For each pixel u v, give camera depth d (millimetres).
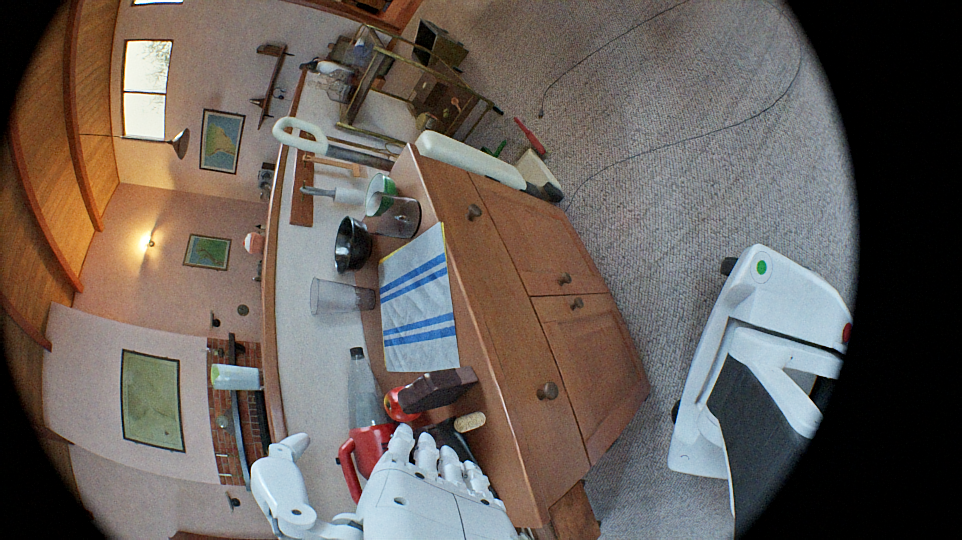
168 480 1294
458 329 432
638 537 369
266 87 3091
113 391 1245
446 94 1608
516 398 367
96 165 1975
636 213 831
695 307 592
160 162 3151
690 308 608
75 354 1018
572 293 657
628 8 741
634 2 701
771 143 318
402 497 78
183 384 1939
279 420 471
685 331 607
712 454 218
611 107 915
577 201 1058
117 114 2064
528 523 230
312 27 2642
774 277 213
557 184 1103
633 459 604
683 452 289
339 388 616
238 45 2433
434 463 141
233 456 1732
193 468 1408
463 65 1832
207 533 1084
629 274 833
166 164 3241
